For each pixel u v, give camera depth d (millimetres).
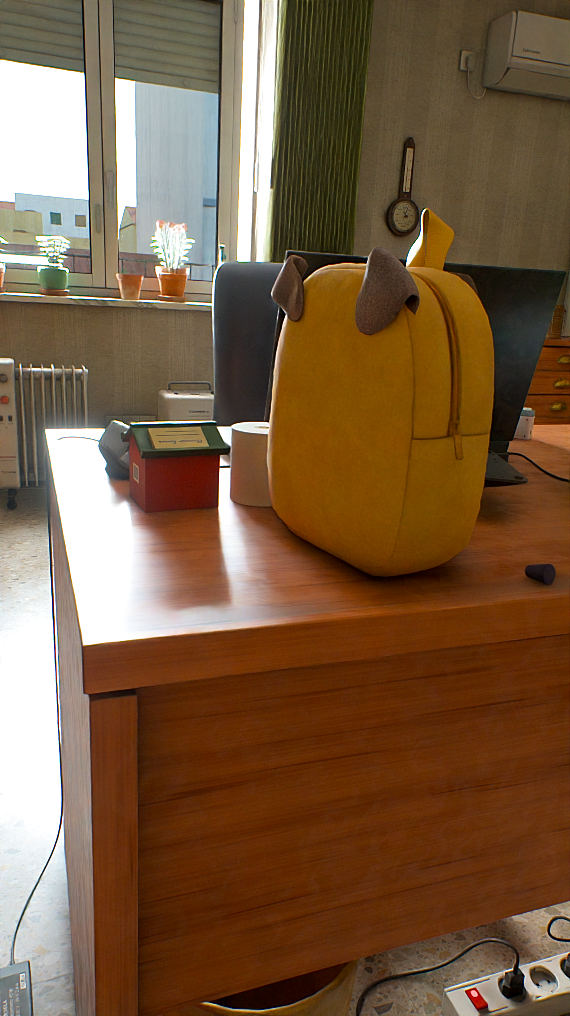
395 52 3561
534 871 787
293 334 628
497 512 811
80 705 585
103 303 3293
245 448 769
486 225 3984
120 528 688
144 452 707
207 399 3332
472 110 3772
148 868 618
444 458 542
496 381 959
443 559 598
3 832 1334
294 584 579
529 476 991
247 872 655
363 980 1087
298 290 611
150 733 580
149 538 666
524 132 3901
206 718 594
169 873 627
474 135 3814
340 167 3276
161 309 3543
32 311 3357
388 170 3716
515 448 1180
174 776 600
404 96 3636
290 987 1001
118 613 511
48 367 3449
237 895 659
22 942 1119
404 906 736
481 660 675
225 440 1018
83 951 720
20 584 2406
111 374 3554
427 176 3793
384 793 683
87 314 3438
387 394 532
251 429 778
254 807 637
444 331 531
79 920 787
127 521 710
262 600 545
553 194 4064
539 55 3595
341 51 3115
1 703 1732
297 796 649
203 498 762
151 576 579
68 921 1158
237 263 1355
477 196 3918
